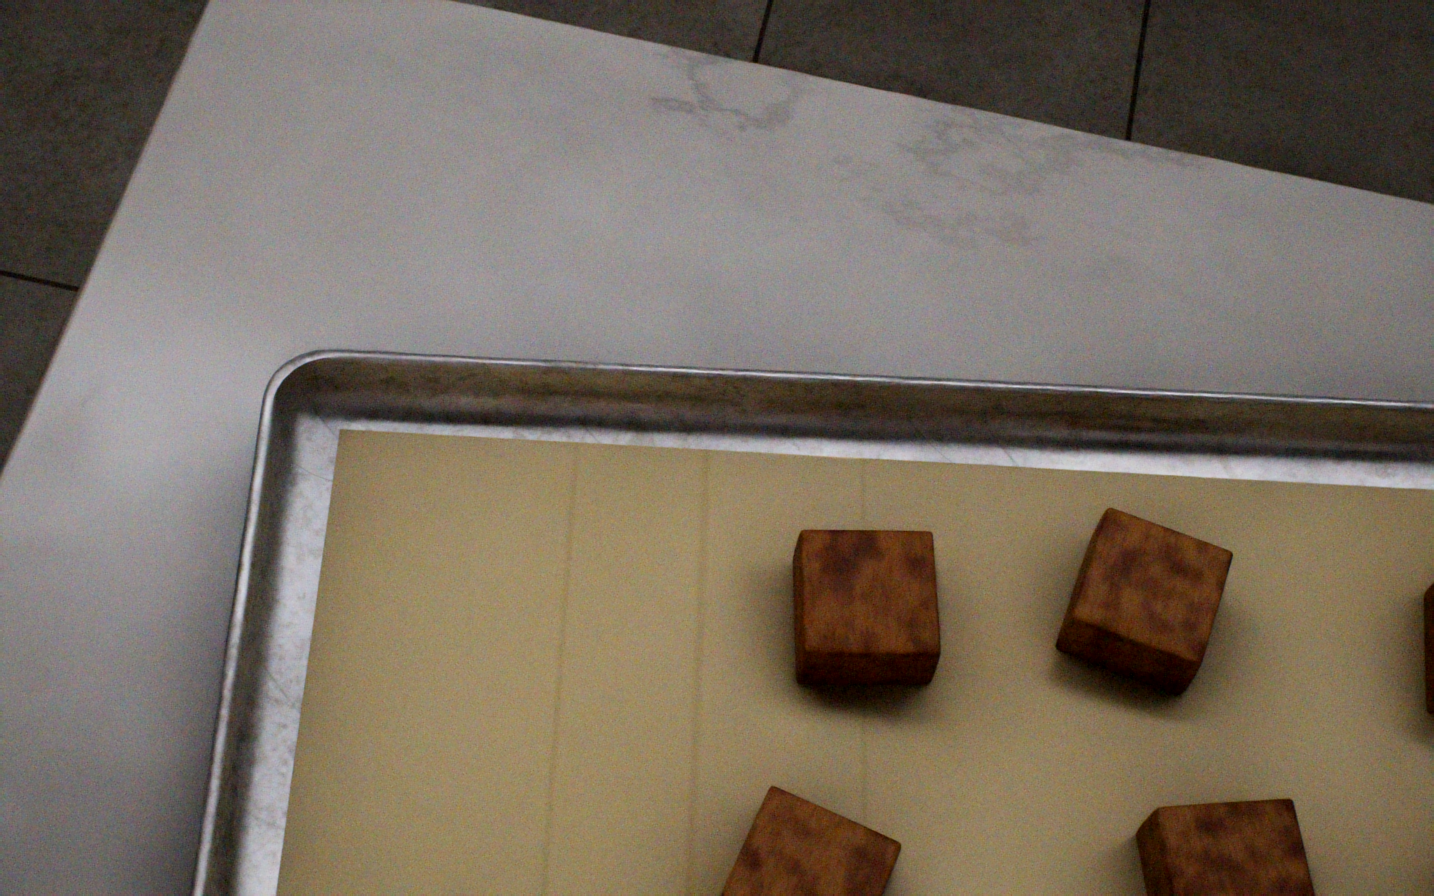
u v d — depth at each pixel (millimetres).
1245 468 434
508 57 480
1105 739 402
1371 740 406
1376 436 436
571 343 444
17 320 1475
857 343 448
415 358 419
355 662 401
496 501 420
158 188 457
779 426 431
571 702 400
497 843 385
